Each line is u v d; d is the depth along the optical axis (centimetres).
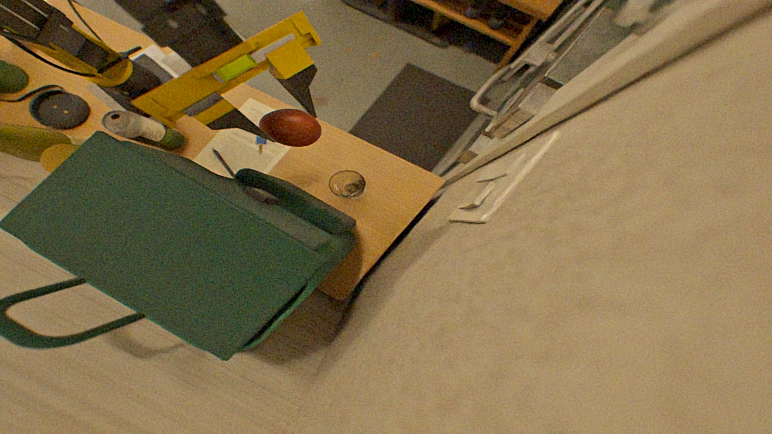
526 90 29.8
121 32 57.2
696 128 8.5
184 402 21.7
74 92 56.6
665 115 10.4
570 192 12.3
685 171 7.6
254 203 25.3
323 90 148.6
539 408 6.2
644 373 5.0
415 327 16.1
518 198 17.4
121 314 27.1
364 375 17.5
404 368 13.4
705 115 8.6
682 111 9.7
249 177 35.7
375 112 147.3
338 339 35.6
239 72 21.1
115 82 46.5
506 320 9.5
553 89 25.4
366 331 25.8
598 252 8.2
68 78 56.8
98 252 21.0
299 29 23.0
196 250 20.9
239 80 23.4
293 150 55.7
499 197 19.3
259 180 35.8
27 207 21.2
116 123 44.1
